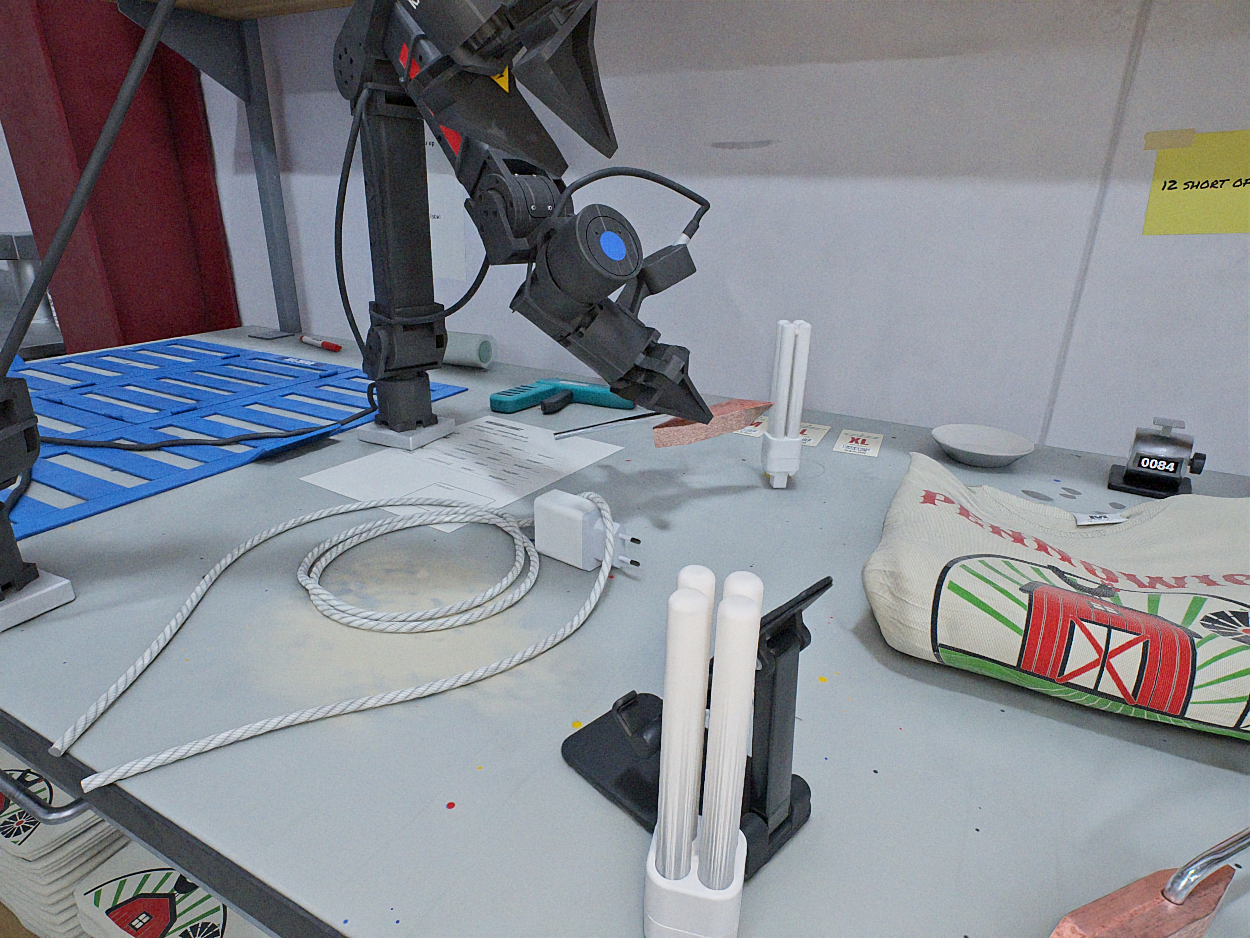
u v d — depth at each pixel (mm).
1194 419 835
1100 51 773
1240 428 817
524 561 588
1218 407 821
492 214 581
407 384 823
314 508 676
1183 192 776
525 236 589
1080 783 376
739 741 230
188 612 502
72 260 1359
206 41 1217
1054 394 894
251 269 1532
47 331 1637
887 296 951
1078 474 796
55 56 1290
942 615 431
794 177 959
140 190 1452
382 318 775
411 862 325
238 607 517
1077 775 381
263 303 1548
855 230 944
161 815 348
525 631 495
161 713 413
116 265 1440
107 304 1353
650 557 598
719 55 956
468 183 615
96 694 427
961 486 631
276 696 428
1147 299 821
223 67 1249
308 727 404
